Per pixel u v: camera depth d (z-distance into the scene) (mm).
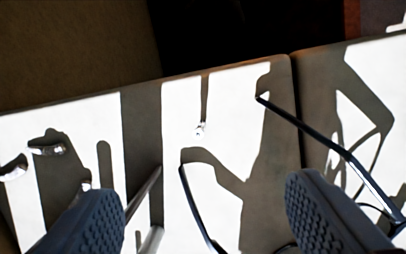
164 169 224
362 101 184
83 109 217
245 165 212
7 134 235
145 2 959
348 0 858
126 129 217
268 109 195
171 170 223
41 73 368
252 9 938
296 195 99
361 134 192
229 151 210
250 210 225
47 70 381
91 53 515
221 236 238
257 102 184
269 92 191
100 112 215
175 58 1030
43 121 226
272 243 232
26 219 265
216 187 222
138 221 245
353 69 179
